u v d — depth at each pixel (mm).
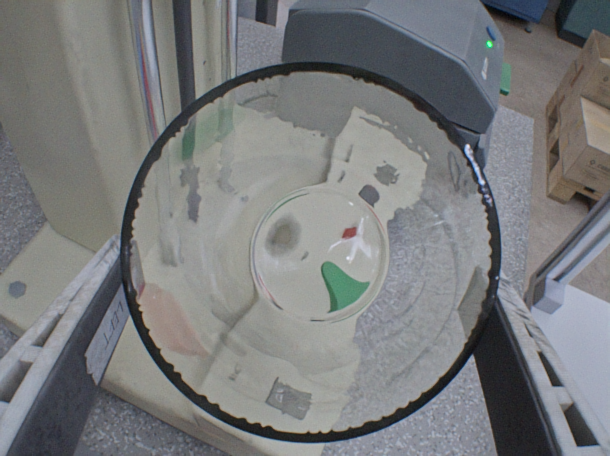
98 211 298
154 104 234
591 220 579
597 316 670
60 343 70
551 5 3352
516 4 2831
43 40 190
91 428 330
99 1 190
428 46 408
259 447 262
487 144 490
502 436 76
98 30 199
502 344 82
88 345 78
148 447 329
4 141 506
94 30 196
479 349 93
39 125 247
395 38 415
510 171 581
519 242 506
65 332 72
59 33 184
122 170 272
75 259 355
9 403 64
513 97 2365
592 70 1758
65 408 69
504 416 77
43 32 186
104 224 309
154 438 334
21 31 191
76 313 76
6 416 57
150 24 198
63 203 313
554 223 1801
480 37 470
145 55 209
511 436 73
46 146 262
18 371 66
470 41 441
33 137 261
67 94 214
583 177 1734
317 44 453
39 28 185
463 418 373
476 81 416
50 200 319
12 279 335
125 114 251
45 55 198
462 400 383
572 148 1767
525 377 72
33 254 352
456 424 369
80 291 81
